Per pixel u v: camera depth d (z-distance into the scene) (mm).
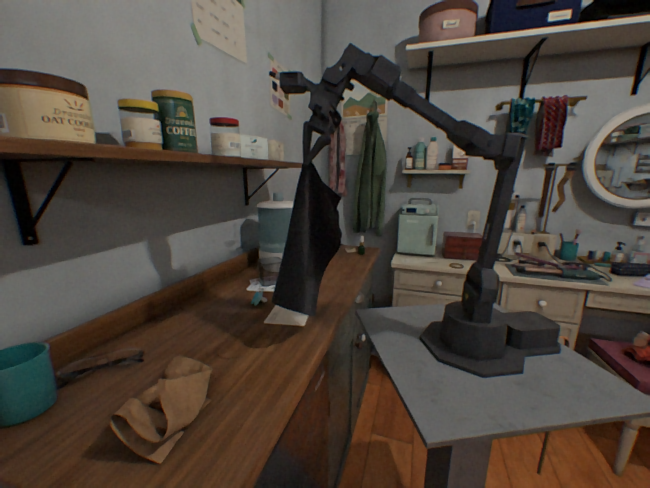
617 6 1256
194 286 898
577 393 518
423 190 1882
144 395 454
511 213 1666
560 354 630
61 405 475
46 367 459
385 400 1623
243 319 755
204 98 928
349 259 1285
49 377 465
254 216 1259
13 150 343
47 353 463
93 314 654
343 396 1075
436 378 555
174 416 399
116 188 682
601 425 1466
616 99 1499
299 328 712
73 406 473
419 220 1643
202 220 960
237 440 413
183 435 421
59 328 593
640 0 1216
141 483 356
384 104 1836
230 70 1037
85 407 471
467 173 1655
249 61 1141
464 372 572
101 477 363
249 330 703
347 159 1986
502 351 598
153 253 791
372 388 1713
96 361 549
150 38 736
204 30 904
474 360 595
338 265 1201
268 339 665
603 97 1513
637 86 1451
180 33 821
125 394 499
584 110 1548
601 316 1696
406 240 1692
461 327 604
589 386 535
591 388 530
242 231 1182
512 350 629
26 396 436
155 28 747
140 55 714
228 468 374
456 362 588
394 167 1905
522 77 1593
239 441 412
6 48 489
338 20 1813
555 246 1727
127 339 663
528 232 1685
